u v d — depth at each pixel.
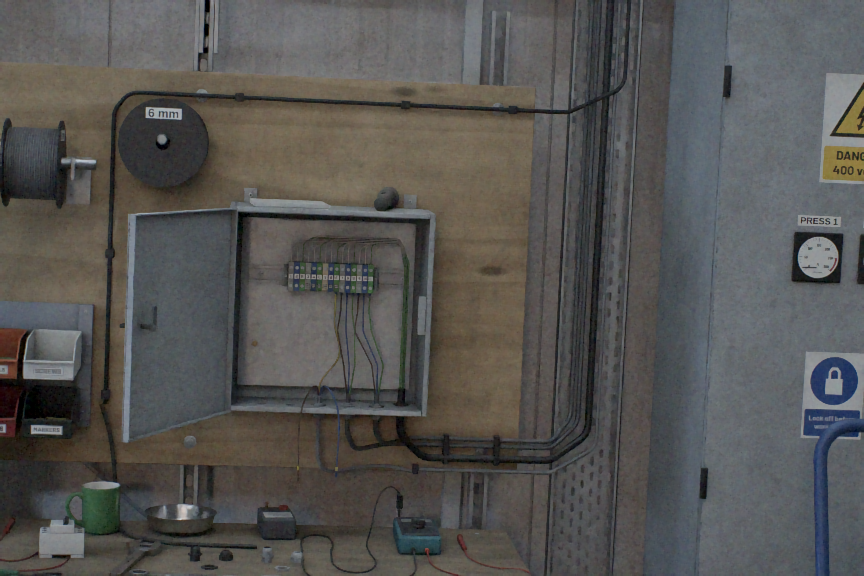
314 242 3.994
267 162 3.989
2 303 3.961
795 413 3.674
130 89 3.949
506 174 4.037
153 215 3.467
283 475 4.316
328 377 4.024
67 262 3.970
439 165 4.022
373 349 4.027
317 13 4.225
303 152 3.993
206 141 3.824
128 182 3.966
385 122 4.003
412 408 3.966
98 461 4.016
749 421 3.667
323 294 4.007
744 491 3.680
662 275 4.099
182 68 4.209
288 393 4.032
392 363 4.034
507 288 4.060
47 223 3.959
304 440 4.052
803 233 3.634
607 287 4.136
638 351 4.364
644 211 4.334
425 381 3.870
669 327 4.011
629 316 4.354
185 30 4.202
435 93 4.007
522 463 4.081
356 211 3.825
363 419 4.059
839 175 3.637
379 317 4.022
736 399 3.661
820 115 3.623
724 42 3.623
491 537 4.010
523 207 4.047
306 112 3.986
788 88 3.613
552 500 4.146
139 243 3.424
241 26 4.213
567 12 4.275
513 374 4.079
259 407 3.844
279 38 4.223
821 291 3.656
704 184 3.742
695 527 3.712
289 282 3.954
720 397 3.658
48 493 4.272
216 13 3.967
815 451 3.235
